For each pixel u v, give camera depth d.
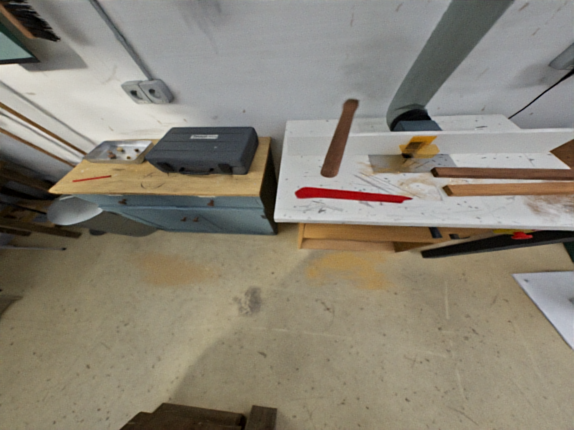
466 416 0.765
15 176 1.114
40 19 0.433
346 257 1.204
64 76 0.614
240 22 0.456
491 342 0.900
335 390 0.839
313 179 0.515
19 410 0.875
